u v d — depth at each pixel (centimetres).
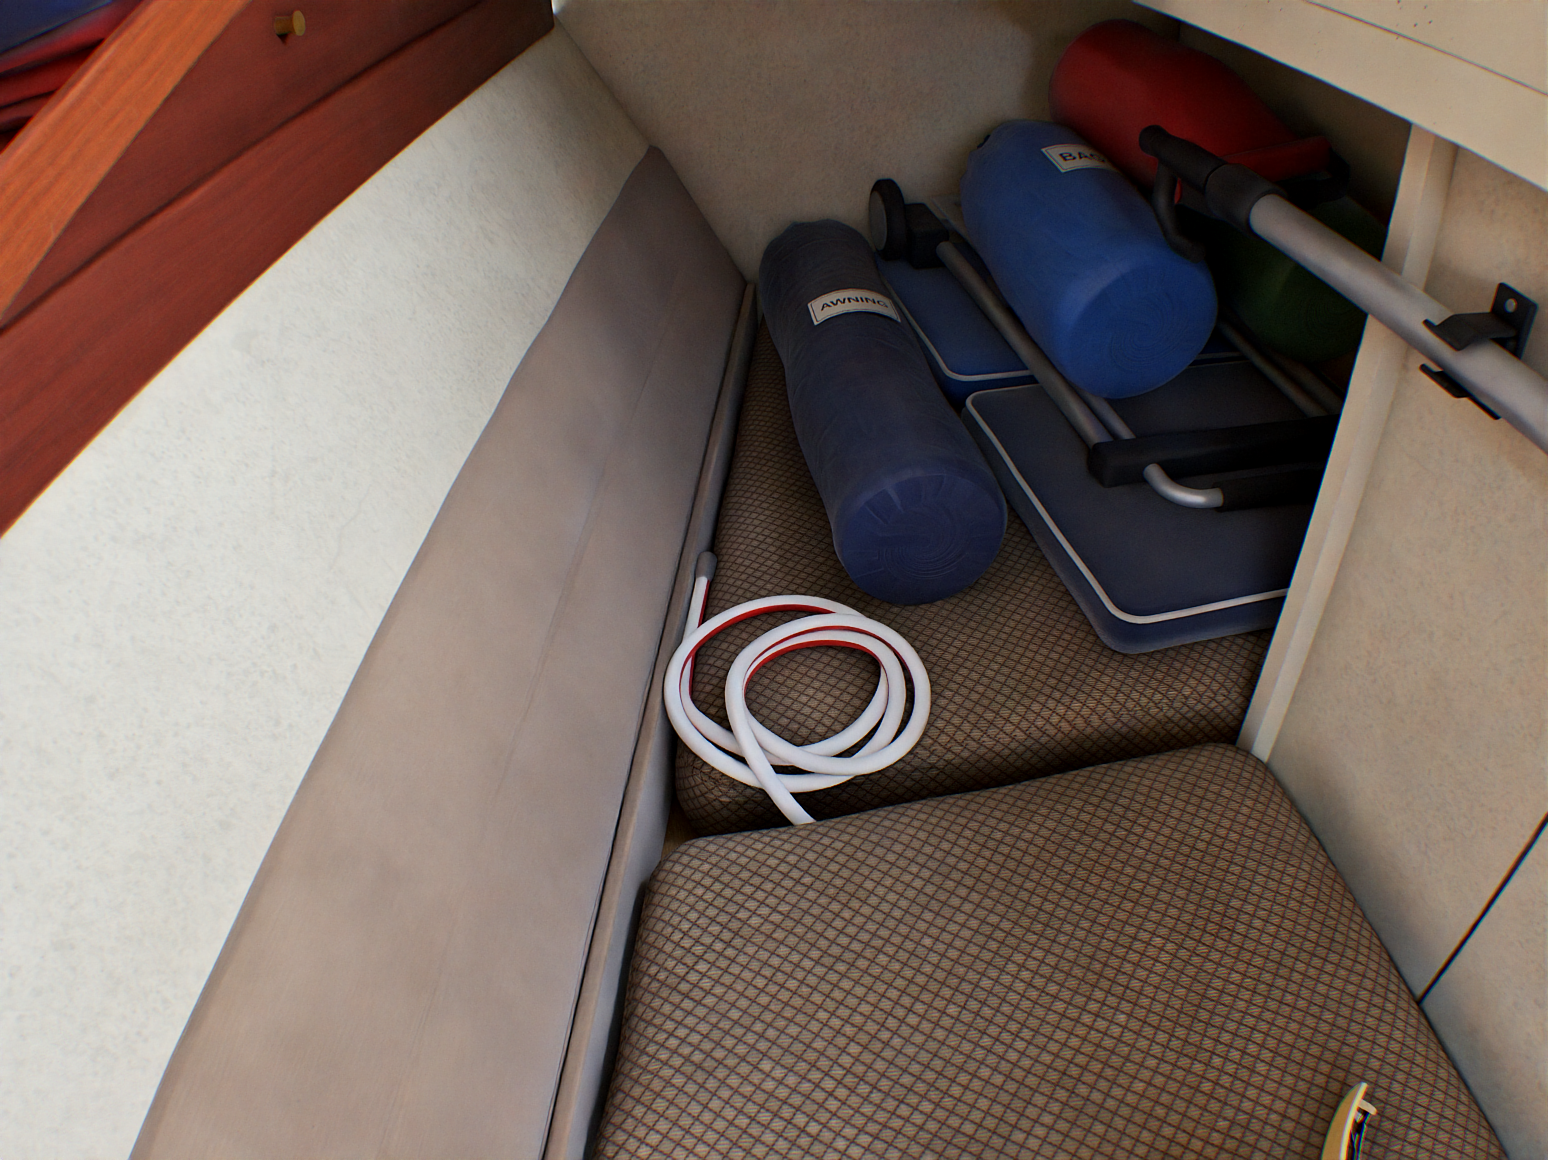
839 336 98.4
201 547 50.0
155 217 49.1
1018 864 69.0
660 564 89.8
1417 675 62.8
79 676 41.7
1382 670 66.4
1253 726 80.5
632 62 120.4
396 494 64.7
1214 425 99.0
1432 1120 52.2
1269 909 64.4
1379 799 68.1
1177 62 93.5
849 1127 55.7
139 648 44.9
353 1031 46.6
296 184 62.1
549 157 100.7
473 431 74.3
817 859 70.4
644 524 89.7
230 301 56.2
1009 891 67.4
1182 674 82.2
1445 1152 50.6
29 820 37.4
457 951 54.5
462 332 77.2
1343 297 96.5
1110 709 80.9
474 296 80.3
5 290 39.3
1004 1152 53.9
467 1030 52.8
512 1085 53.8
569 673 72.6
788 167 131.8
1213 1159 52.3
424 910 53.6
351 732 54.0
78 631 42.3
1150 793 72.8
